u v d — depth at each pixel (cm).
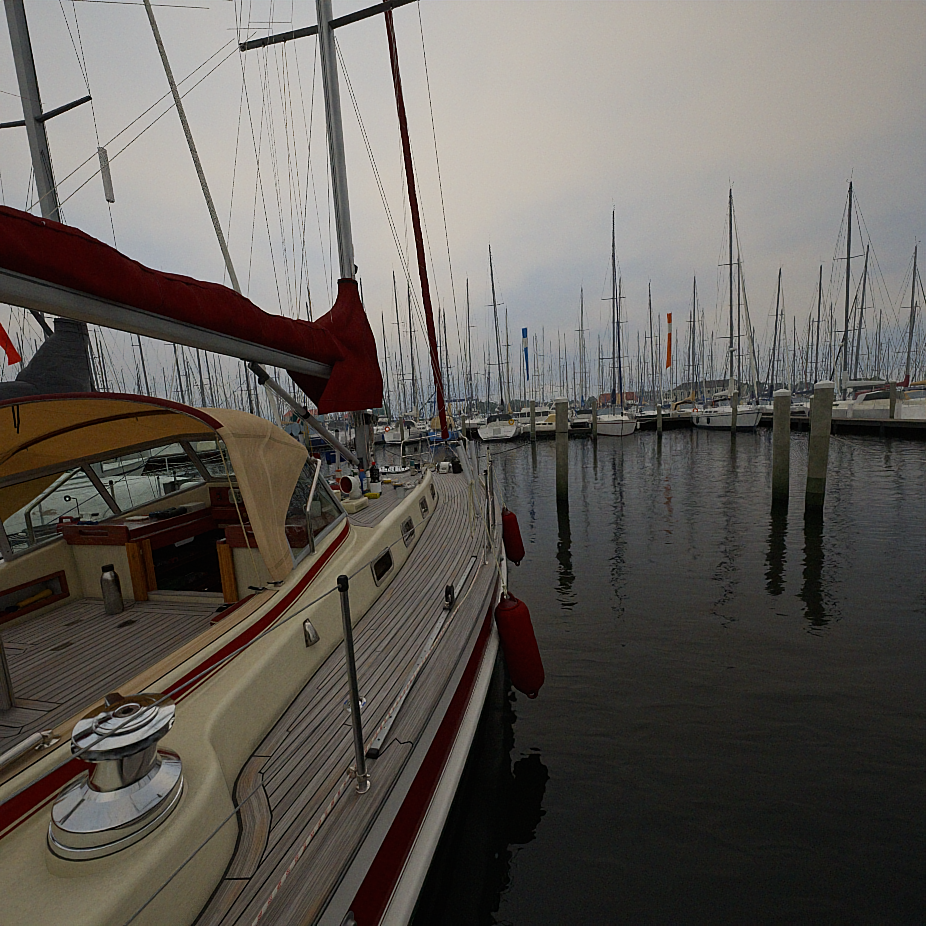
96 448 265.2
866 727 253.5
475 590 238.5
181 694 124.1
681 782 223.9
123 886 76.2
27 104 549.8
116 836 80.3
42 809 90.3
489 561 284.3
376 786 114.3
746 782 221.7
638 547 599.4
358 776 112.3
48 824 88.8
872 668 307.4
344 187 447.1
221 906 89.1
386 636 196.4
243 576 238.0
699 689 295.6
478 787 227.9
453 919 168.8
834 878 175.4
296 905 87.1
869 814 201.1
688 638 360.4
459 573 269.8
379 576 253.7
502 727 270.5
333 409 380.3
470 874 184.9
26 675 181.2
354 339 426.9
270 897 86.4
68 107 543.1
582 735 260.0
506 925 165.8
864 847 186.7
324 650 180.7
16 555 239.5
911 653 322.2
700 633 367.1
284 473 203.5
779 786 218.3
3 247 158.6
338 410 393.3
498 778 232.8
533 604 440.8
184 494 311.2
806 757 234.9
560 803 215.9
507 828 204.5
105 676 177.0
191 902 86.7
